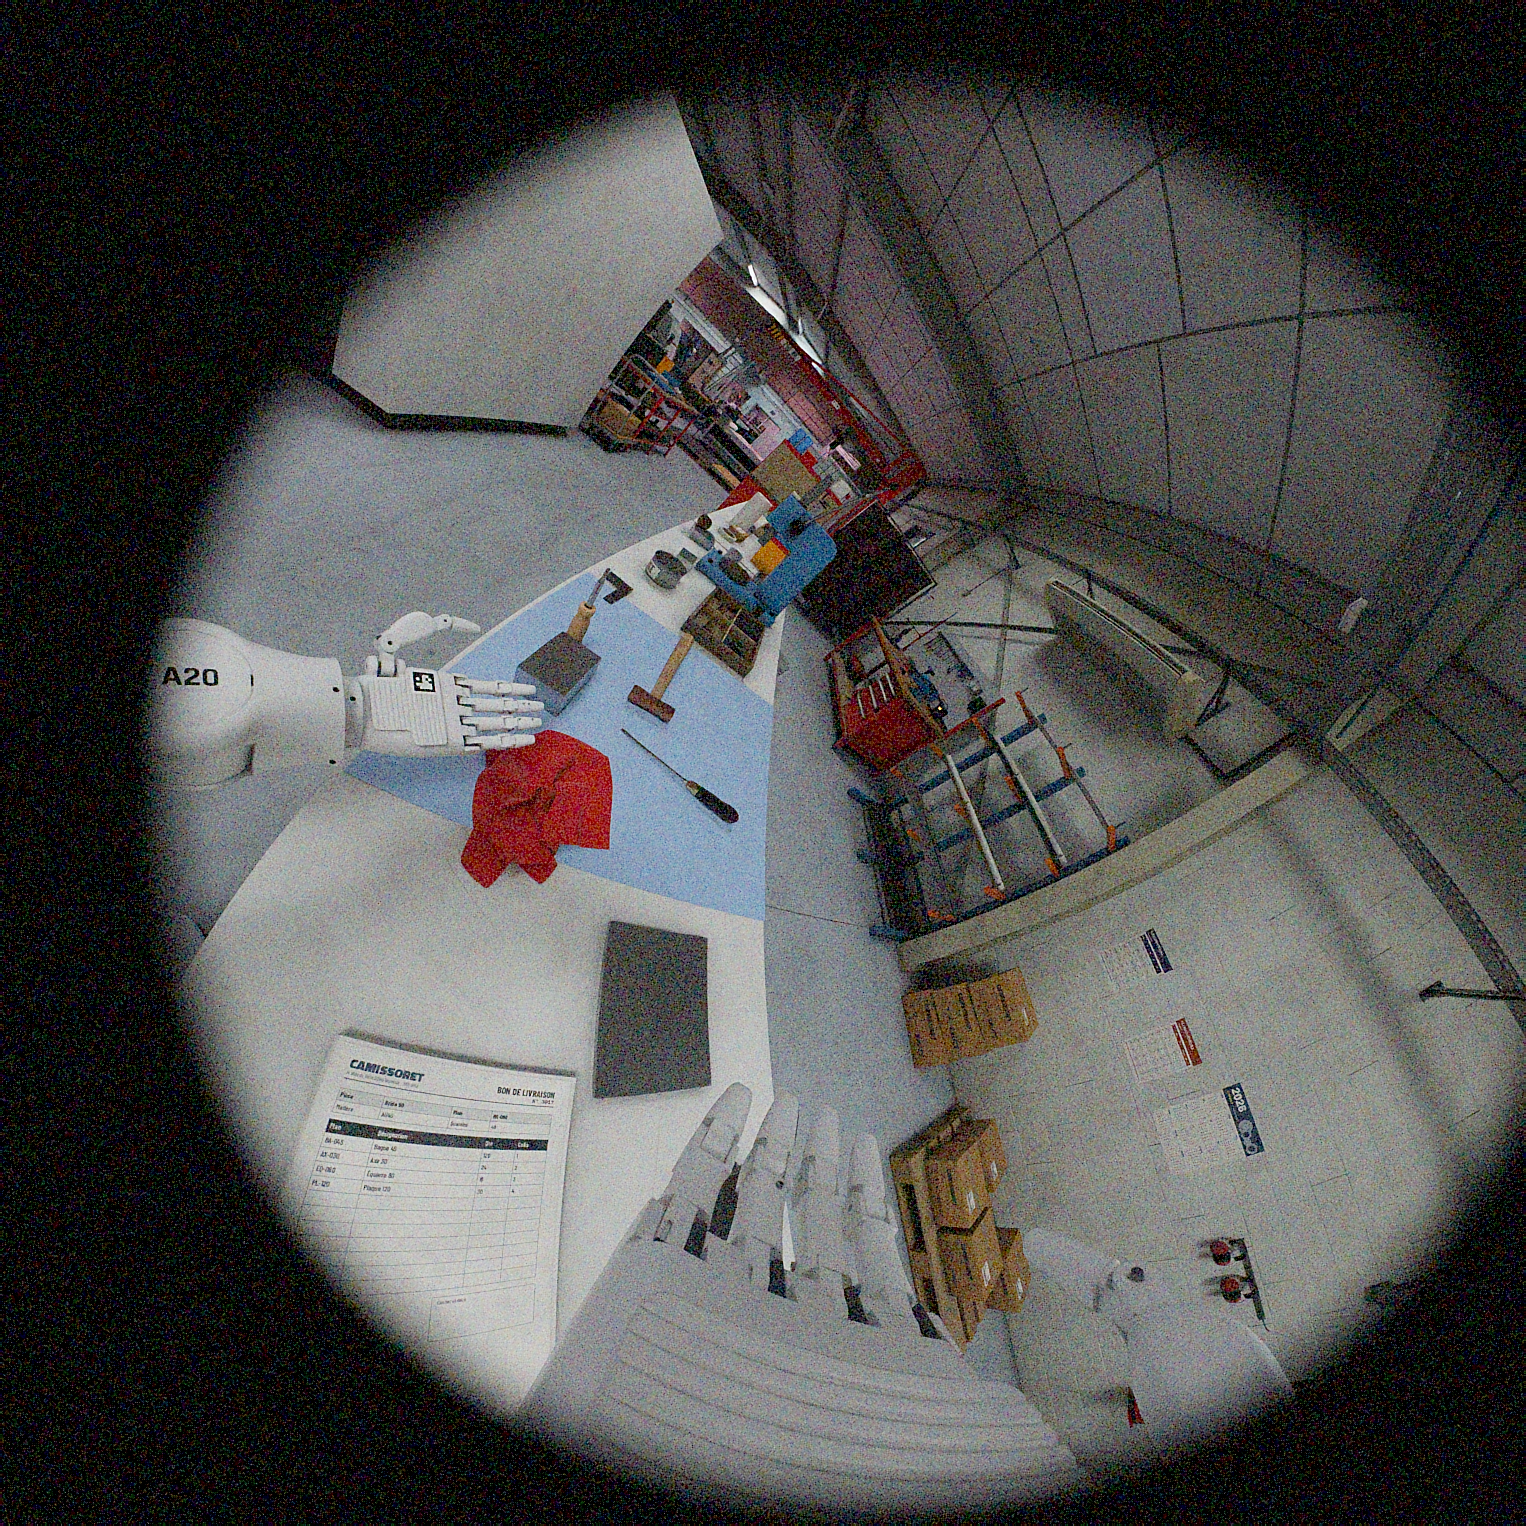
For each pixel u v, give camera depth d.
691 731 0.592
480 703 0.193
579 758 0.364
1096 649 2.379
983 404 3.138
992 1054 1.856
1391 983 0.586
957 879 2.625
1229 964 1.242
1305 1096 0.664
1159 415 1.479
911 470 5.704
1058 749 1.920
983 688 3.130
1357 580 0.882
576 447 1.607
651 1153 0.202
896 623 4.968
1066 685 2.777
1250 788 1.267
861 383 5.487
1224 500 1.525
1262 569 1.489
